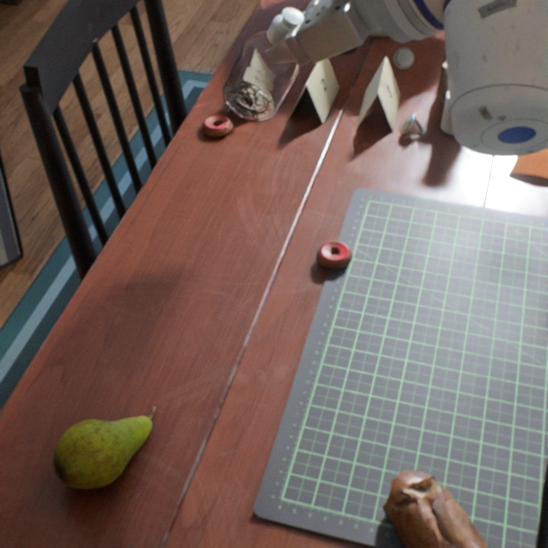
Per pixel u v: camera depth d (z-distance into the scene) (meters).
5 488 0.794
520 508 0.757
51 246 2.170
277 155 1.145
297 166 1.127
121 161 2.406
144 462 0.808
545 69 0.715
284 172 1.118
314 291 0.961
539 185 1.080
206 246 1.021
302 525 0.753
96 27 1.248
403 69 1.288
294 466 0.796
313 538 0.747
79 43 1.200
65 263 2.114
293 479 0.786
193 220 1.056
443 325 0.914
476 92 0.728
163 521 0.764
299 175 1.113
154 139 2.476
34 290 2.050
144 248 1.023
